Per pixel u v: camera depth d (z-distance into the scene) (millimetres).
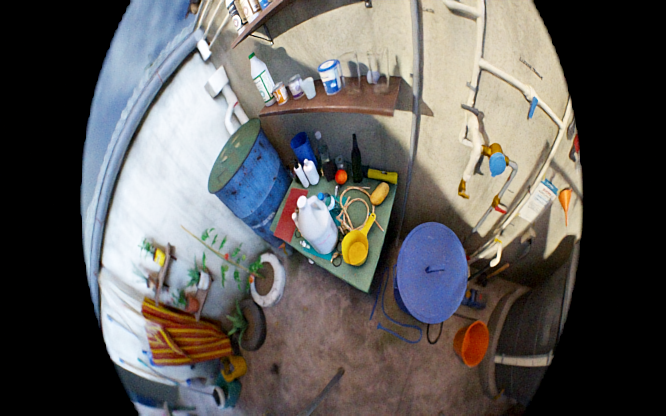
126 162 330
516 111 211
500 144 340
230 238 1408
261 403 1021
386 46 420
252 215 1059
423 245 747
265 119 1145
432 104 472
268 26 523
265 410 970
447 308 558
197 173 988
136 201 460
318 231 618
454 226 850
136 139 393
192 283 925
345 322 1286
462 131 424
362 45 461
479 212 628
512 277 668
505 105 243
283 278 1596
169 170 737
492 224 596
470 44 231
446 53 311
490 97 281
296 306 1494
